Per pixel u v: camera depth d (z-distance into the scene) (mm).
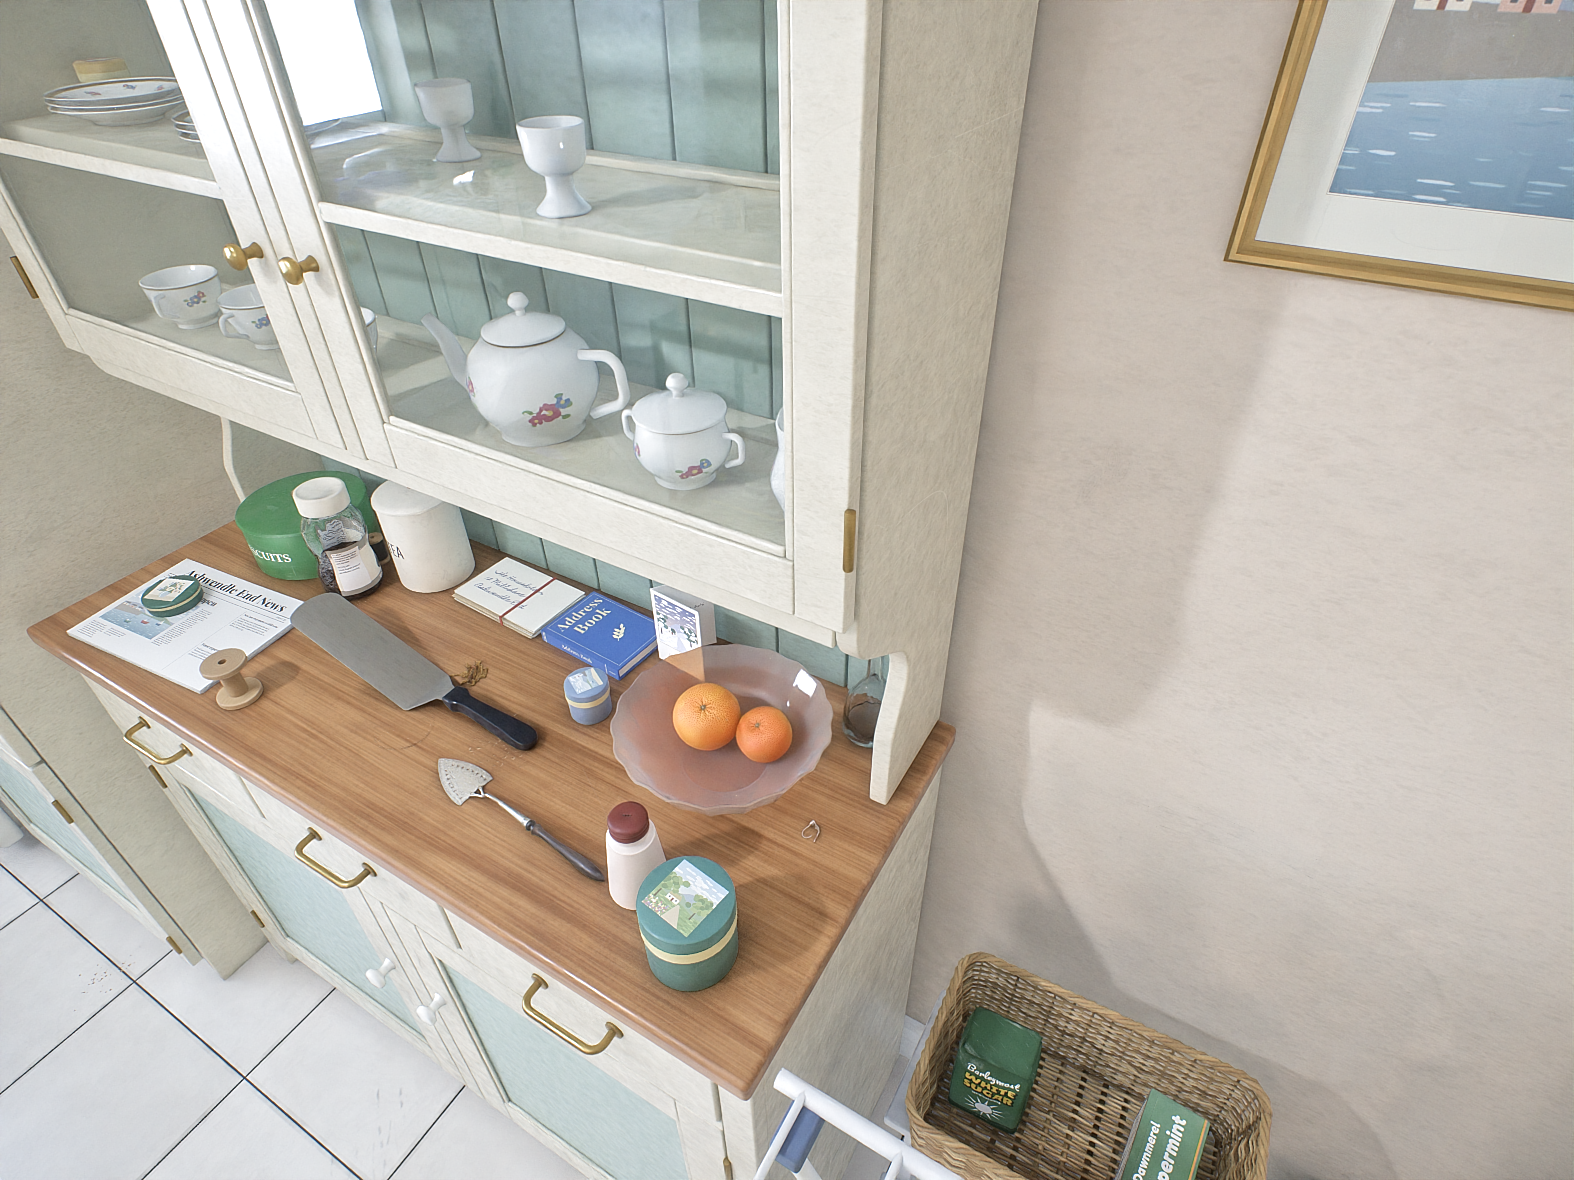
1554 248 555
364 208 755
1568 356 583
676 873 793
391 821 945
